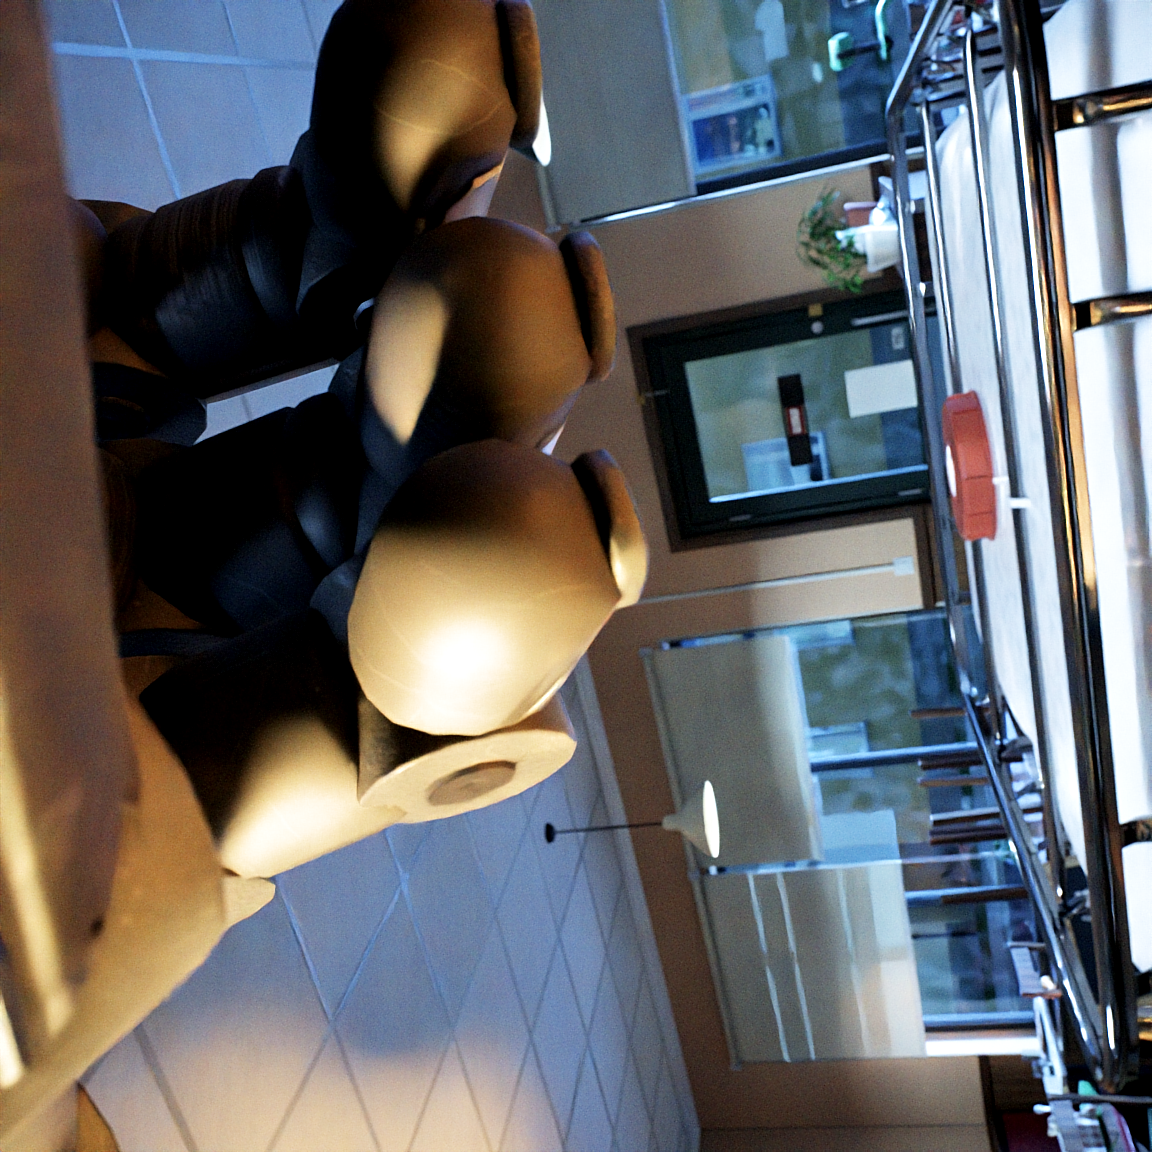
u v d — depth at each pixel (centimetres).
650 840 631.4
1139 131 84.0
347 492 8.5
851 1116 683.1
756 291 506.8
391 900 342.2
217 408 284.7
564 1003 496.1
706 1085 694.0
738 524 552.3
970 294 143.6
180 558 8.8
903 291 497.3
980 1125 667.3
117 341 9.2
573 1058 497.8
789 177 495.4
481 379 7.2
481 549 6.2
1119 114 80.5
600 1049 541.1
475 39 7.4
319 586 8.0
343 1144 295.0
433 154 7.6
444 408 7.3
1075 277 91.5
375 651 6.9
